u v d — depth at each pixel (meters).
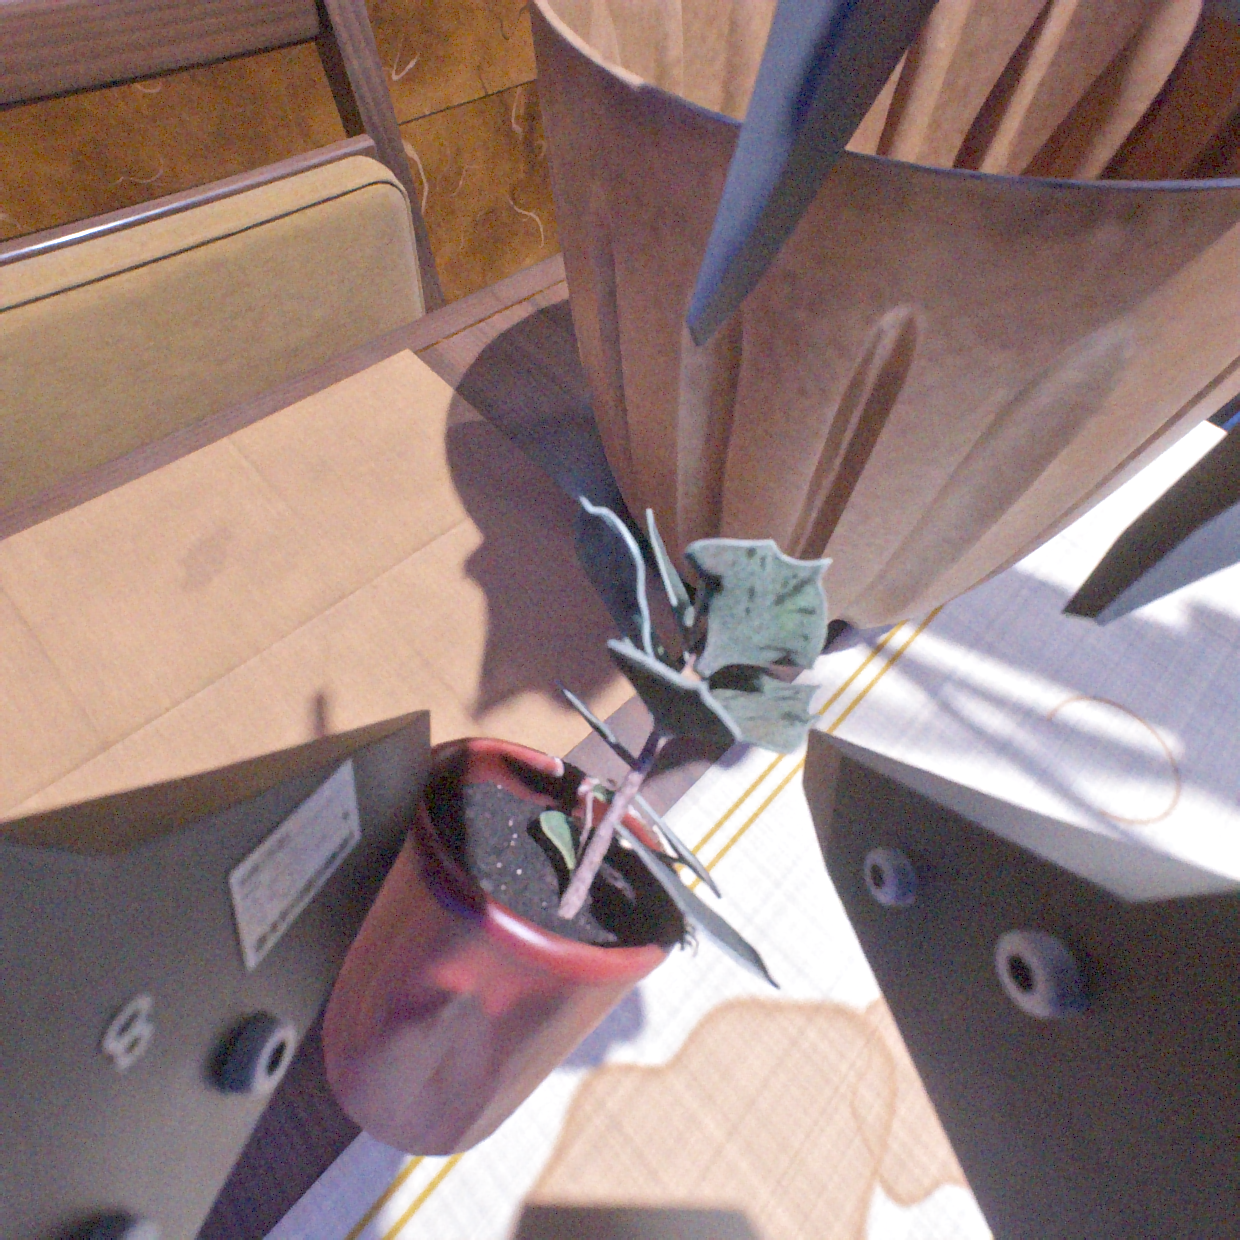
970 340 0.136
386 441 0.358
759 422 0.176
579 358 0.411
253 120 0.701
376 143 0.459
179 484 0.332
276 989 0.065
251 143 0.713
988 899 0.060
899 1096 0.233
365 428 0.361
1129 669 0.329
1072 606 0.093
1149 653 0.335
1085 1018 0.050
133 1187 0.051
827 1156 0.223
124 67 0.361
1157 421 0.163
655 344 0.179
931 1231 0.217
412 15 0.742
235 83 0.672
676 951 0.249
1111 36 0.252
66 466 0.415
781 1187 0.218
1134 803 0.294
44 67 0.341
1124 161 0.262
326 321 0.470
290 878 0.065
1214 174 0.237
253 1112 0.063
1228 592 0.359
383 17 0.724
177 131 0.665
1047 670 0.325
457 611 0.310
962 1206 0.220
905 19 0.101
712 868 0.265
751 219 0.087
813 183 0.103
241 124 0.696
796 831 0.275
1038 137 0.281
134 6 0.348
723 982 0.245
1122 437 0.165
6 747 0.263
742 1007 0.242
